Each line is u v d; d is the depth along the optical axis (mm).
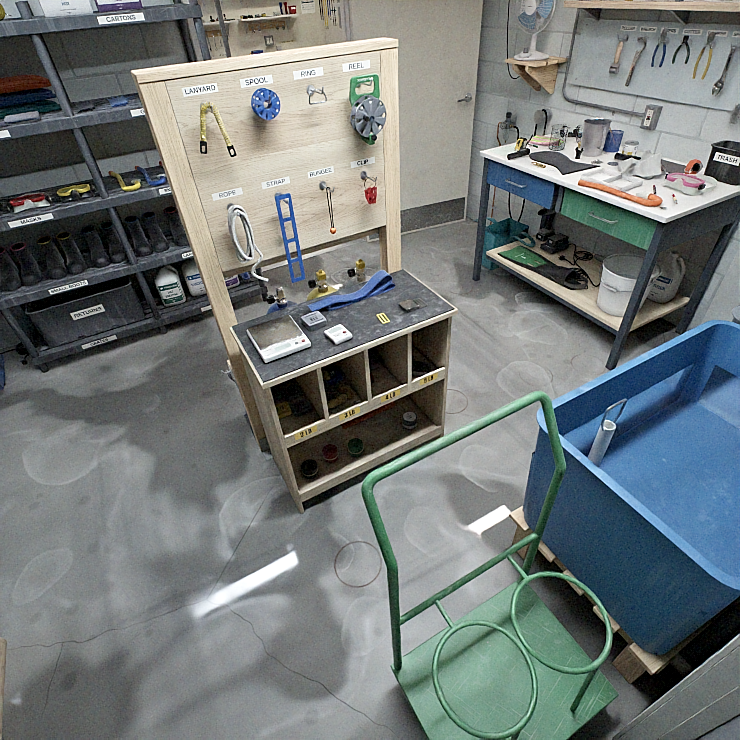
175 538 1954
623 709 1428
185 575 1830
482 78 3513
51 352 2815
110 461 2293
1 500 2152
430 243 3900
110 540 1964
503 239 3359
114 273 2735
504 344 2818
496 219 3934
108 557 1906
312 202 1684
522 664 1404
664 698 1095
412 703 1346
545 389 2504
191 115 1350
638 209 2077
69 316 2800
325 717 1455
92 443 2391
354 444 2124
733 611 1620
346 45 1457
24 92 2312
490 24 3271
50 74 2127
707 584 1022
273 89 1418
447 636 1170
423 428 2210
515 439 2255
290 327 1641
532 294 3220
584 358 2679
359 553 1858
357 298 1795
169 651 1624
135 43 2550
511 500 2002
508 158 2671
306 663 1572
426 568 1796
